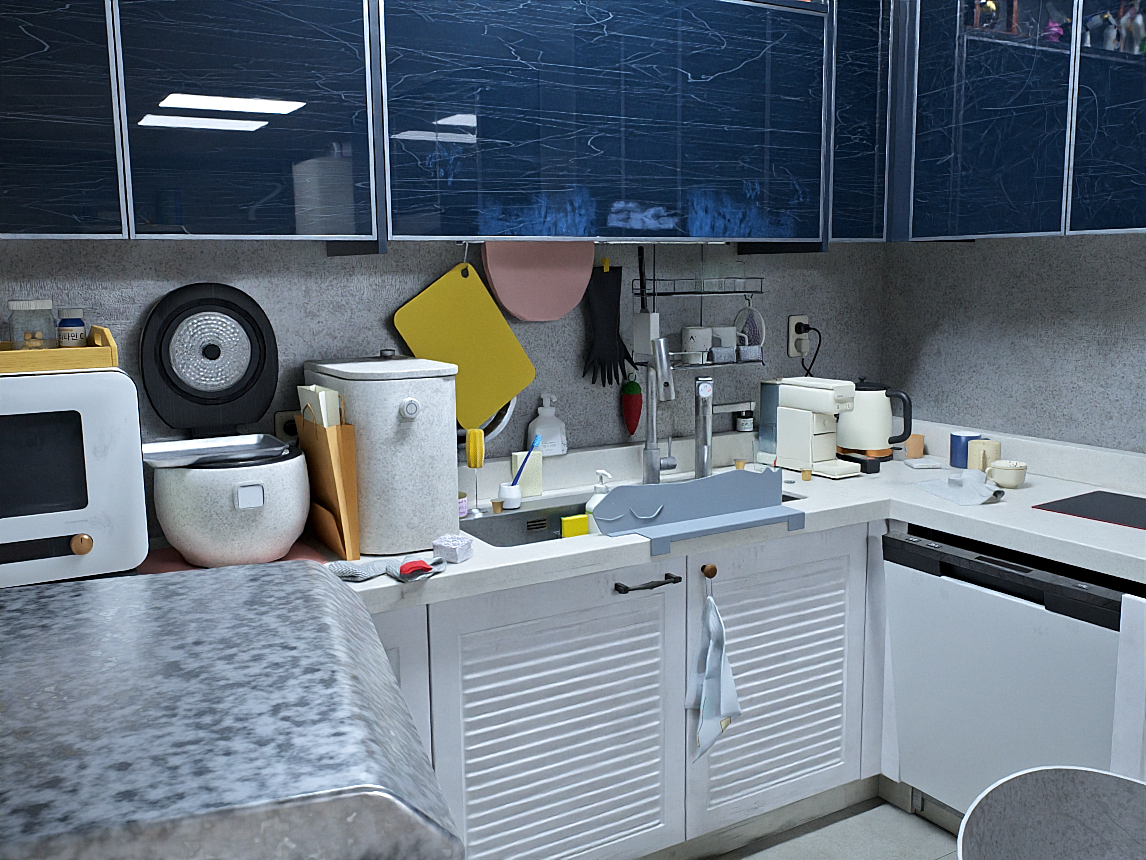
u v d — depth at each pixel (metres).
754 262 2.958
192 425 2.137
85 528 1.678
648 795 2.257
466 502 2.401
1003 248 2.847
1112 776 1.547
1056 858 1.501
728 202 2.461
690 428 2.913
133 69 1.776
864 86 2.636
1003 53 2.415
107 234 1.785
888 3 2.644
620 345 2.718
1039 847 1.493
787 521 2.335
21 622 1.254
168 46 1.799
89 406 1.658
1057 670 2.092
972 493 2.448
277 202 1.926
